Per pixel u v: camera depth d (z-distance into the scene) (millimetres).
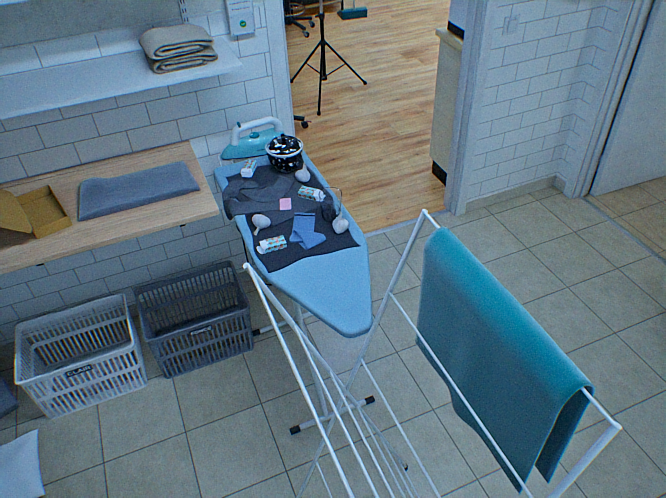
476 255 3028
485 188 3249
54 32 1869
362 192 3494
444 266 1172
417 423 2285
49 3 1812
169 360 2542
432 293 1268
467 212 3310
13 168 2090
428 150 3835
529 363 978
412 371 2477
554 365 943
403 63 4912
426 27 5532
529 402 1013
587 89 3013
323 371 2492
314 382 2267
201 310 2790
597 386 2388
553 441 1104
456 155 3059
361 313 1587
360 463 1067
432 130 3461
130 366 2515
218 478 2137
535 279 2878
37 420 2350
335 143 3942
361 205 3394
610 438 868
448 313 1219
